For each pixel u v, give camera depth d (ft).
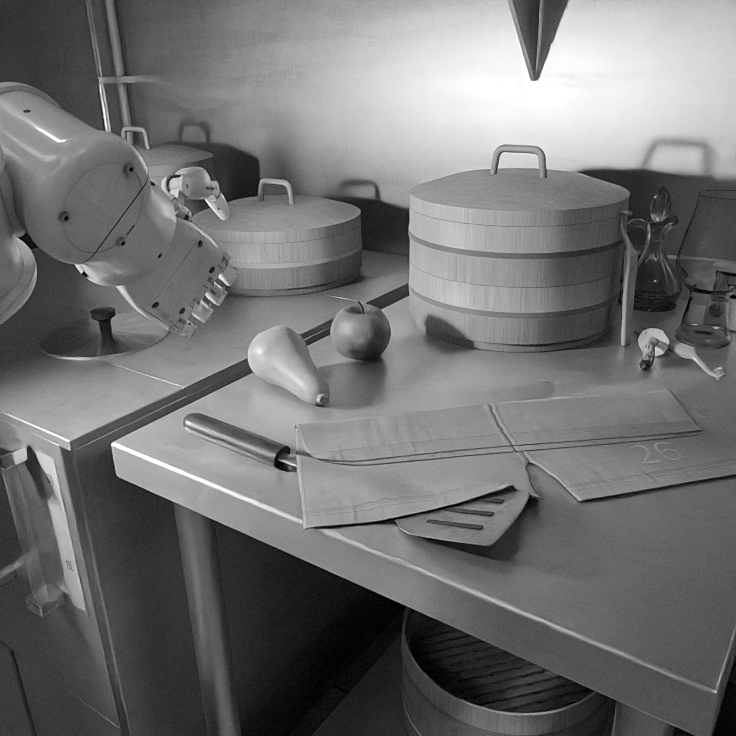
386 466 2.126
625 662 1.457
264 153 4.822
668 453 2.158
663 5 3.224
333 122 4.428
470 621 1.666
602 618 1.547
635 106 3.428
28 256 1.390
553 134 3.691
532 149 3.006
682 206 3.456
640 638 1.492
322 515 1.908
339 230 3.729
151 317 1.811
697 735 1.418
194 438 2.330
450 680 3.218
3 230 1.260
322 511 1.925
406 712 3.229
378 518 1.883
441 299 2.994
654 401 2.465
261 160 4.857
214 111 4.951
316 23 4.266
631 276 2.881
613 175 3.590
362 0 4.049
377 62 4.123
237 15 4.573
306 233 3.611
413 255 3.131
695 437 2.244
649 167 3.482
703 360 2.823
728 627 1.515
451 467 2.113
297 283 3.689
